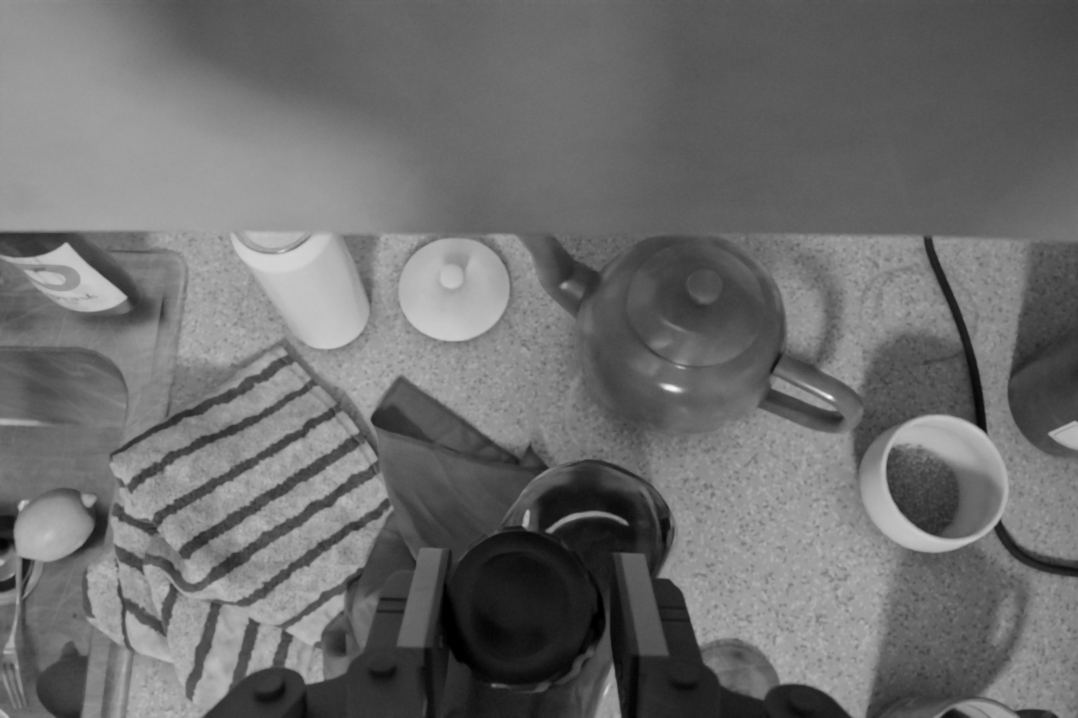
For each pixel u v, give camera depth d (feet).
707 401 1.765
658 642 0.499
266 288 1.835
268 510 1.956
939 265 2.144
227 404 2.078
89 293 2.069
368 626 1.869
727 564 1.969
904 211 0.331
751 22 0.235
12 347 2.234
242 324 2.223
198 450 1.949
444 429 2.084
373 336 2.193
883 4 0.224
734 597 1.945
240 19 0.241
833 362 2.104
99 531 2.690
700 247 1.801
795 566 1.959
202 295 2.255
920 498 1.955
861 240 2.200
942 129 0.277
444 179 0.320
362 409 2.133
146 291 2.258
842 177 0.310
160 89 0.274
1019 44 0.233
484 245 2.222
